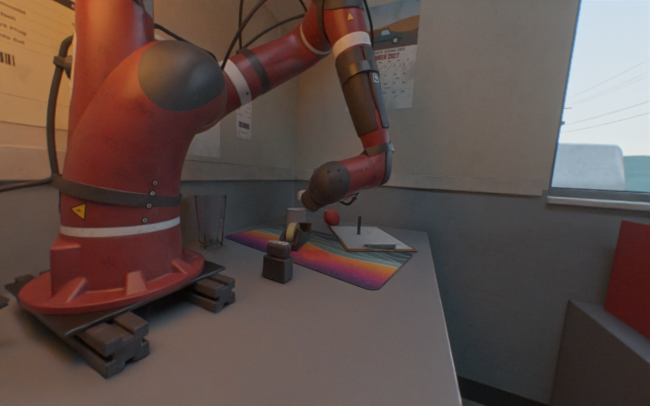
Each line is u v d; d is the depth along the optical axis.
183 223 0.655
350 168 0.503
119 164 0.283
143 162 0.297
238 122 0.814
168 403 0.214
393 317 0.364
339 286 0.456
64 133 0.420
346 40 0.491
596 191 0.853
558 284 0.855
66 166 0.285
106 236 0.291
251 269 0.513
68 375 0.236
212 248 0.634
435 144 0.969
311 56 0.636
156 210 0.325
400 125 1.014
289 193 1.194
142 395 0.220
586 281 0.825
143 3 0.333
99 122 0.275
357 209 1.120
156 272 0.329
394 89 1.009
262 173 0.951
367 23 1.027
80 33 0.282
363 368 0.264
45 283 0.303
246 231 0.821
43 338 0.283
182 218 0.651
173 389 0.227
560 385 0.842
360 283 0.468
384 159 0.521
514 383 0.935
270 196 1.039
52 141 0.298
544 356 0.890
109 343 0.231
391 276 0.509
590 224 0.808
